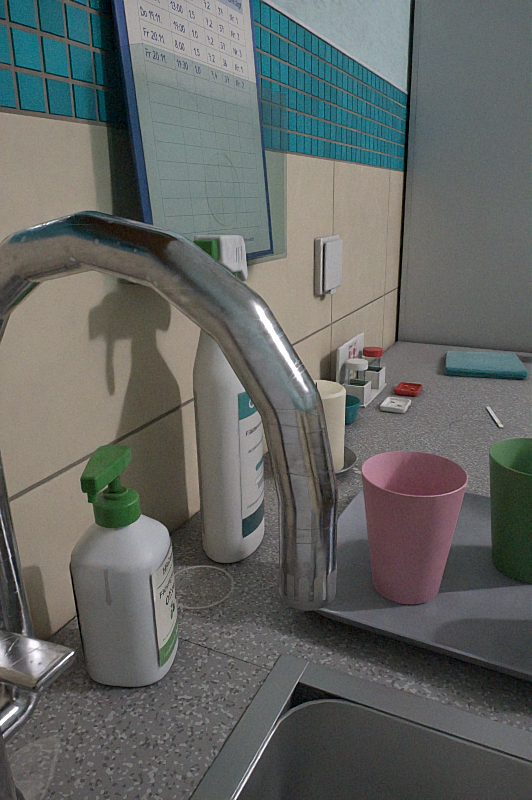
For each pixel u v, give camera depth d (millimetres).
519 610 459
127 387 502
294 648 430
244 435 500
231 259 466
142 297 505
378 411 910
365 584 495
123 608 374
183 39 489
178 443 586
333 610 461
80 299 439
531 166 1144
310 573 201
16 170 372
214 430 488
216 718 372
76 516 464
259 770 347
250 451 512
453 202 1225
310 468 190
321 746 395
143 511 546
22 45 363
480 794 358
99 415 474
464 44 1130
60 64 392
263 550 553
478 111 1155
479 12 1104
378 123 1054
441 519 433
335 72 836
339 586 493
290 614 466
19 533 413
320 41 775
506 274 1222
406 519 432
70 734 361
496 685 393
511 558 490
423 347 1295
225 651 428
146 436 536
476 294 1260
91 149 429
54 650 230
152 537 386
